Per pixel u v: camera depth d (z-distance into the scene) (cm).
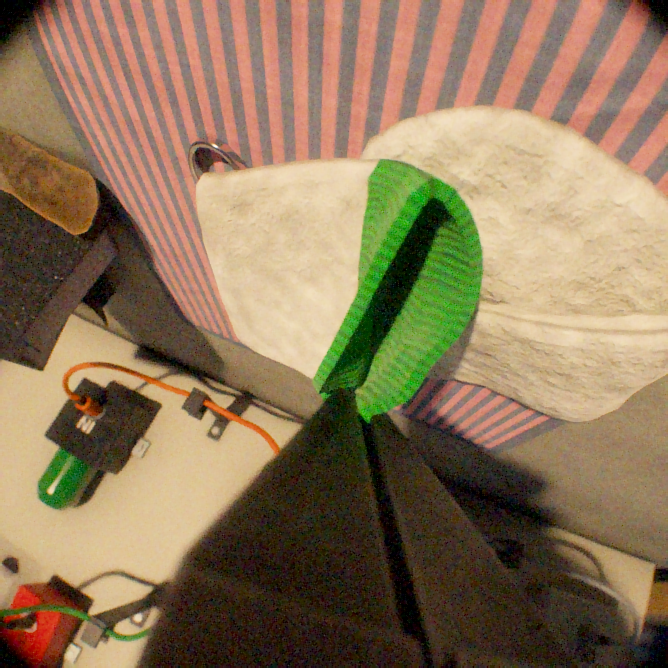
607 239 9.1
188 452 39.9
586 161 8.0
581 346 9.8
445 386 21.3
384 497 7.0
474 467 32.8
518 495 34.9
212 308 25.4
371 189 10.1
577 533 38.8
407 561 5.3
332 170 10.9
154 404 41.9
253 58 9.7
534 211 9.2
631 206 8.2
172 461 39.4
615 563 37.2
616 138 7.8
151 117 12.9
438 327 9.6
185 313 28.3
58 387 41.8
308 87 9.8
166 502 37.6
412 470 8.0
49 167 17.5
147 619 32.8
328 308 13.7
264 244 13.0
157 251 21.6
